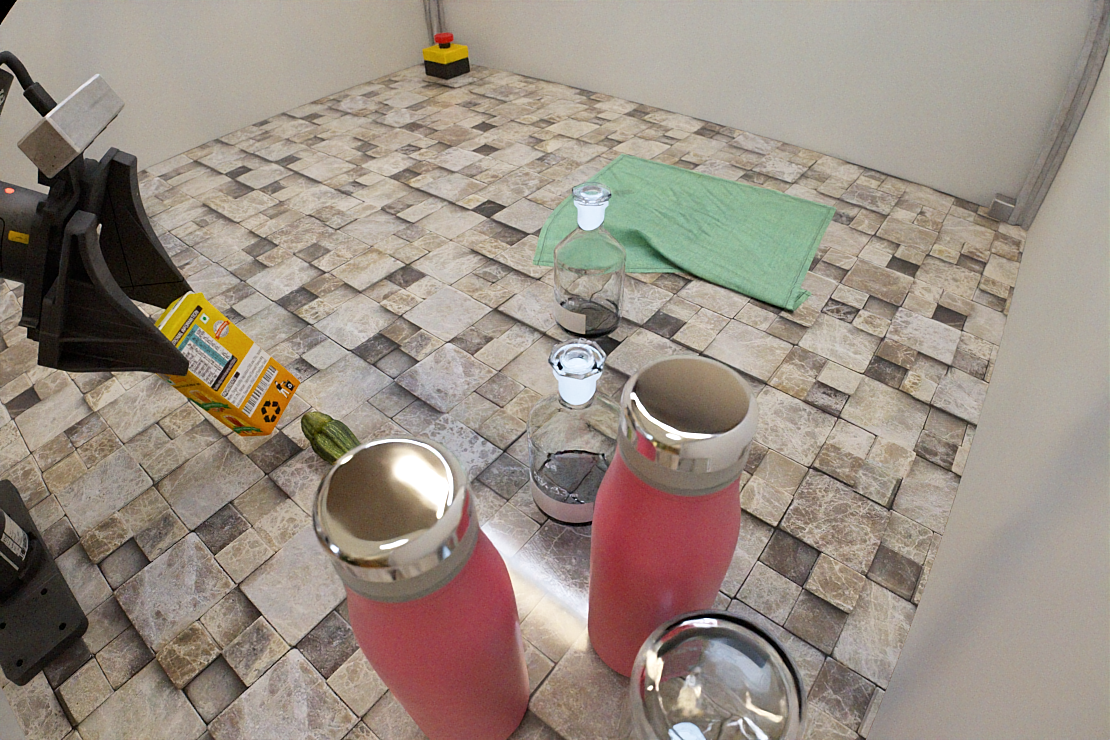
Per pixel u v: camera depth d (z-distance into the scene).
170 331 0.365
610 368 0.553
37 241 0.285
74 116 0.266
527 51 1.139
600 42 1.031
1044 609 0.197
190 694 0.341
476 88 1.124
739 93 0.934
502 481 0.461
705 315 0.611
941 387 0.535
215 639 0.368
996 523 0.309
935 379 0.543
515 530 0.430
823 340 0.582
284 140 0.958
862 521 0.434
